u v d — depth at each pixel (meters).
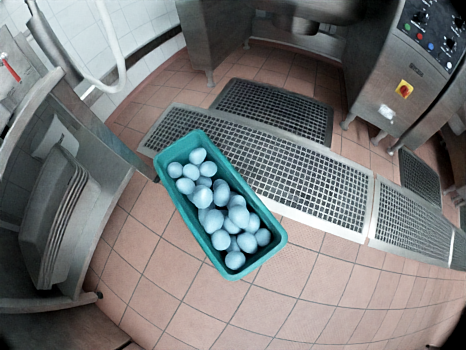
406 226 0.436
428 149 0.571
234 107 0.835
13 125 0.110
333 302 0.390
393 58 0.251
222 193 0.525
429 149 0.569
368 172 0.594
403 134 0.454
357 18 0.273
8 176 0.305
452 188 0.308
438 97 0.184
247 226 0.473
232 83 0.924
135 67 0.910
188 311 0.448
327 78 0.912
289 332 0.364
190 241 0.573
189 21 0.516
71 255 0.361
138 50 0.833
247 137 0.743
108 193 0.473
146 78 1.054
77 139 0.630
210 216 0.454
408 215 0.452
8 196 0.306
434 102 0.215
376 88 0.396
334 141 0.690
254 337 0.374
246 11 0.731
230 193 0.566
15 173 0.351
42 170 0.385
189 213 0.494
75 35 0.401
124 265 0.539
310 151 0.680
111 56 0.694
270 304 0.436
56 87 0.182
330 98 0.820
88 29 0.446
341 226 0.520
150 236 0.592
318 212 0.560
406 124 0.395
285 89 0.871
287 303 0.428
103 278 0.507
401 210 0.479
